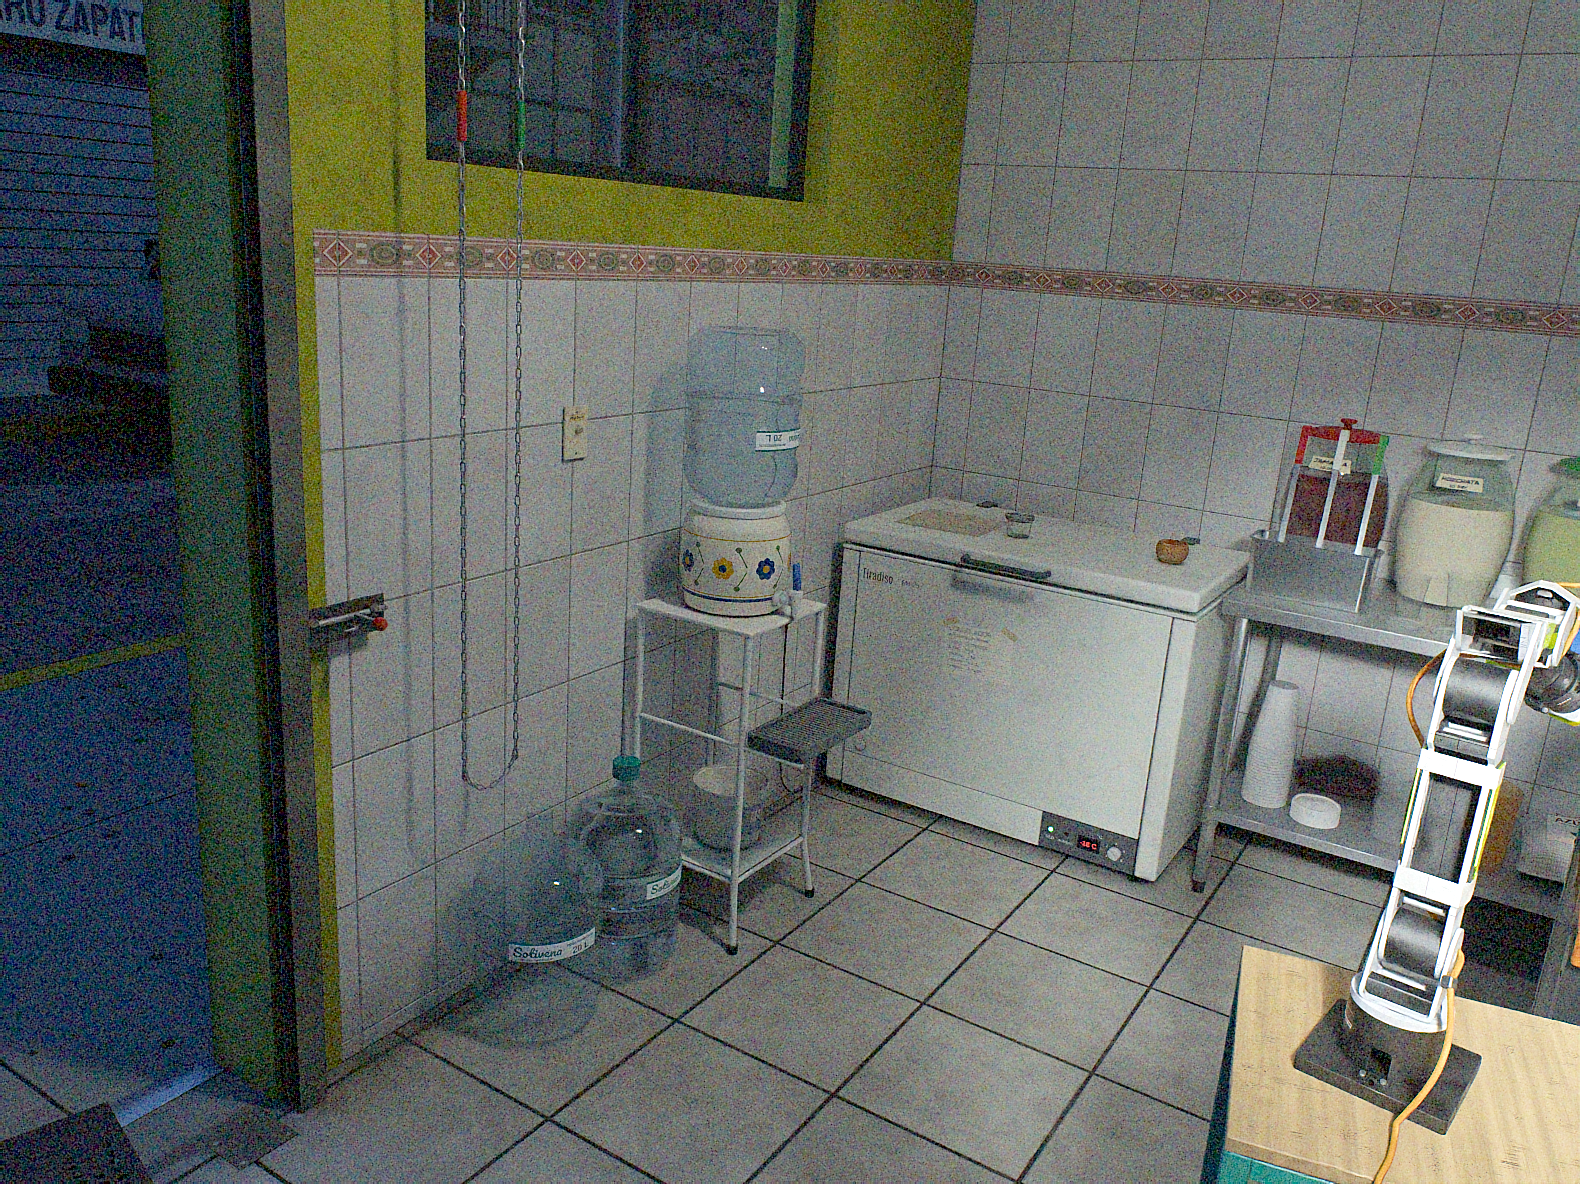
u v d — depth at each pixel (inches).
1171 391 148.85
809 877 128.40
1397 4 128.82
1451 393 132.97
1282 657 147.75
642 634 117.44
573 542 110.13
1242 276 142.06
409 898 101.95
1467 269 129.94
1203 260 144.02
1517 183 126.15
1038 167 152.39
